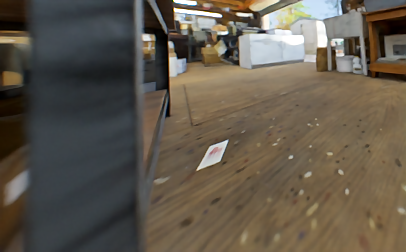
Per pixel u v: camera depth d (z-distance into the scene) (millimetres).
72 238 97
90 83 106
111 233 108
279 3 3392
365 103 683
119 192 112
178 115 630
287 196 270
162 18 432
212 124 543
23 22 428
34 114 91
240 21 5311
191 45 3880
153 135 283
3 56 416
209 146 419
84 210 101
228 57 3025
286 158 363
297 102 727
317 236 212
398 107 627
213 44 3136
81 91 103
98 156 106
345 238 208
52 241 92
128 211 114
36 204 89
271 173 321
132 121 119
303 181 299
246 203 260
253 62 1966
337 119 545
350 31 1347
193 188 293
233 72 1757
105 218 107
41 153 92
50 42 96
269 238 211
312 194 272
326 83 1075
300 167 334
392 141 411
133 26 122
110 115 111
